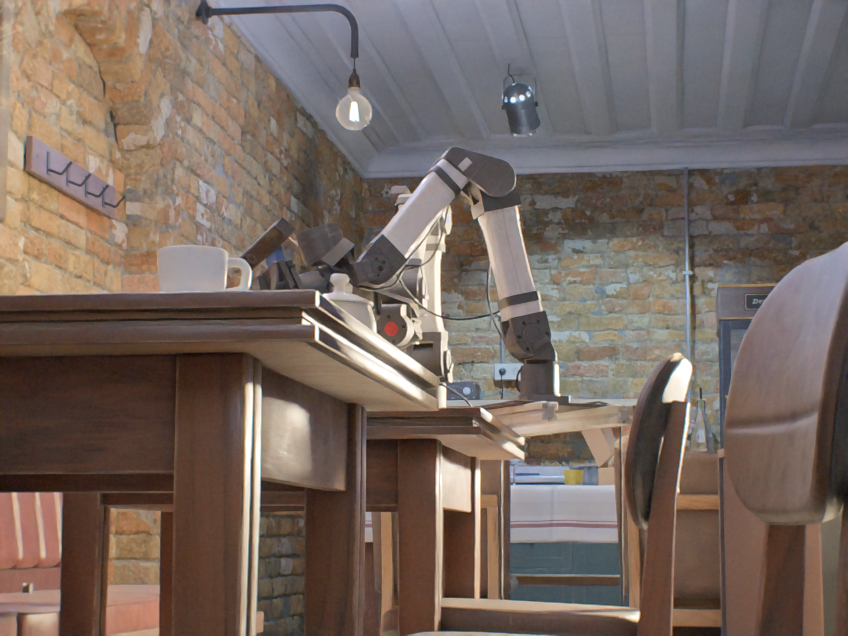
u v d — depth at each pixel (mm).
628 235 9320
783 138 9120
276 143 7471
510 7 7000
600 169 9353
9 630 2744
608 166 9350
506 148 9355
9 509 3929
